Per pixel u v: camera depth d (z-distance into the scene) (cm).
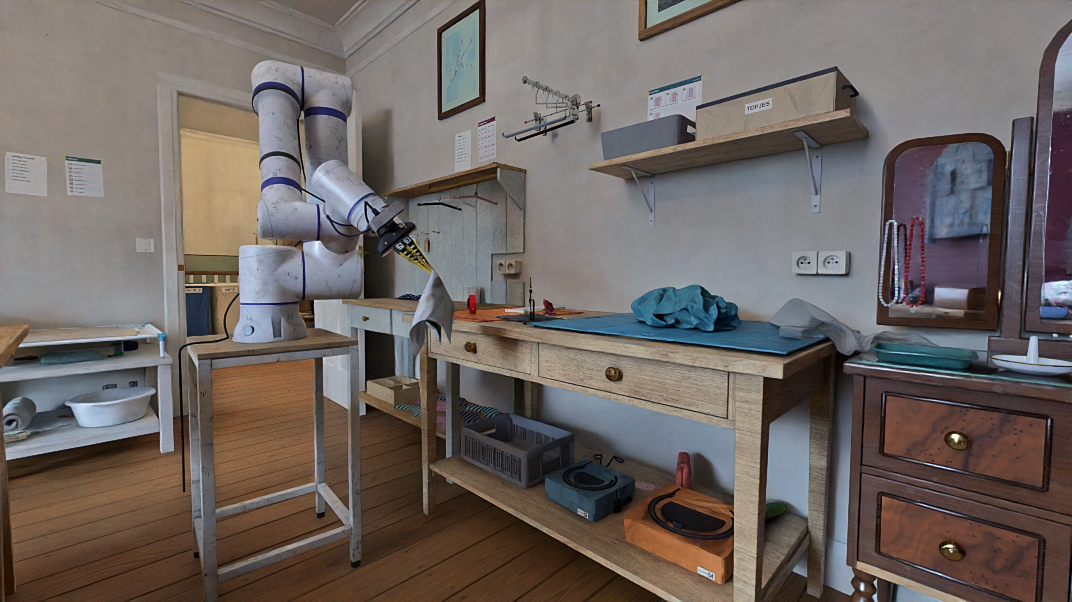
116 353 234.5
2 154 234.0
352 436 137.8
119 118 264.9
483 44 235.3
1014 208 100.0
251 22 308.8
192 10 287.0
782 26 138.1
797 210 136.8
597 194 188.9
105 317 264.0
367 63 329.6
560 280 204.9
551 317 155.9
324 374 333.7
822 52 131.0
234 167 621.1
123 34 264.8
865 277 125.5
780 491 142.6
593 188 190.3
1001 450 78.8
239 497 184.0
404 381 281.7
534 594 128.9
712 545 107.5
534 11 211.0
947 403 83.3
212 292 499.2
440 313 110.1
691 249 160.8
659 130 143.8
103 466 213.0
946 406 83.6
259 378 393.1
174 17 280.9
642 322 134.4
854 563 94.6
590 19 188.6
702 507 125.0
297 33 327.6
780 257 140.5
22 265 240.4
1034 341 80.5
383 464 216.5
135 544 151.9
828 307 131.9
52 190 247.1
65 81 249.0
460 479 156.9
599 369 111.8
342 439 249.0
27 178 240.4
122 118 265.8
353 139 281.9
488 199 226.0
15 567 139.8
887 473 90.2
